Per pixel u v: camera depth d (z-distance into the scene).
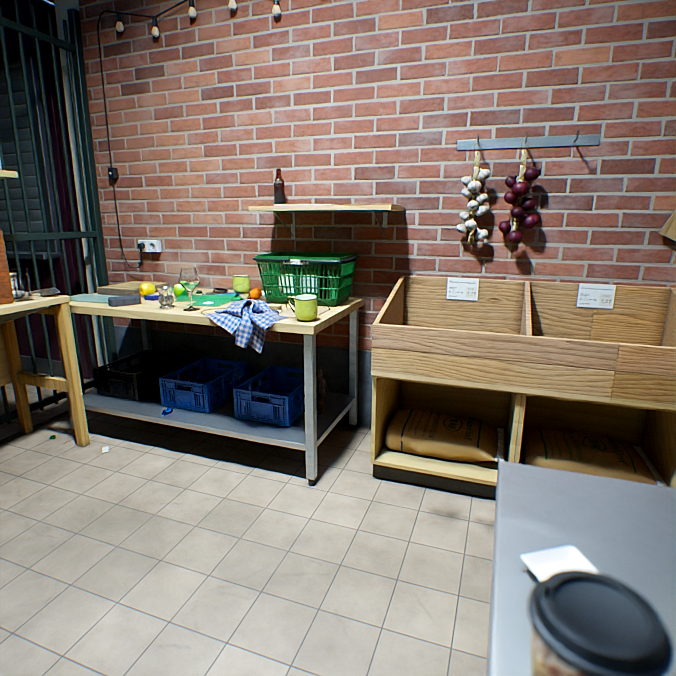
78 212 3.189
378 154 2.270
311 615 1.371
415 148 2.205
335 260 2.084
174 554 1.621
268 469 2.184
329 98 2.289
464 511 1.867
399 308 2.274
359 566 1.569
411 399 2.474
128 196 2.846
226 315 1.958
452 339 1.782
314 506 1.901
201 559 1.598
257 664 1.214
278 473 2.149
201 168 2.625
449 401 2.403
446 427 2.100
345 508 1.888
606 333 2.073
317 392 2.317
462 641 1.282
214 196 2.639
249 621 1.348
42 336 3.450
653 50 1.803
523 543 0.521
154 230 2.839
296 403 2.226
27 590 1.449
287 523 1.794
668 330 1.927
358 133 2.282
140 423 2.669
